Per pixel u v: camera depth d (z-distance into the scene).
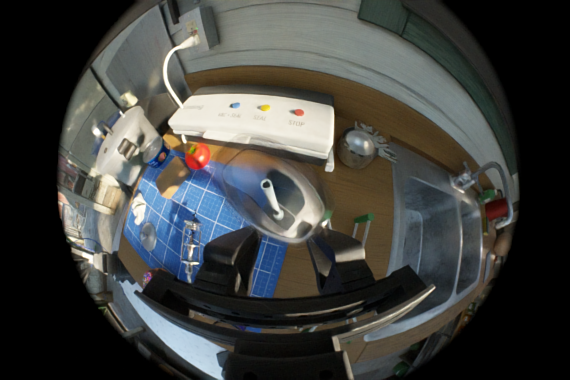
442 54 0.071
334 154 0.278
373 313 0.135
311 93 0.245
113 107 0.384
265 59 0.252
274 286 0.168
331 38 0.172
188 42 0.141
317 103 0.228
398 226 0.208
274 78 0.276
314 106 0.222
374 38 0.138
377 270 0.176
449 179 0.255
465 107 0.117
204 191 0.232
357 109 0.291
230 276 0.051
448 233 0.229
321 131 0.195
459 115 0.146
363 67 0.210
